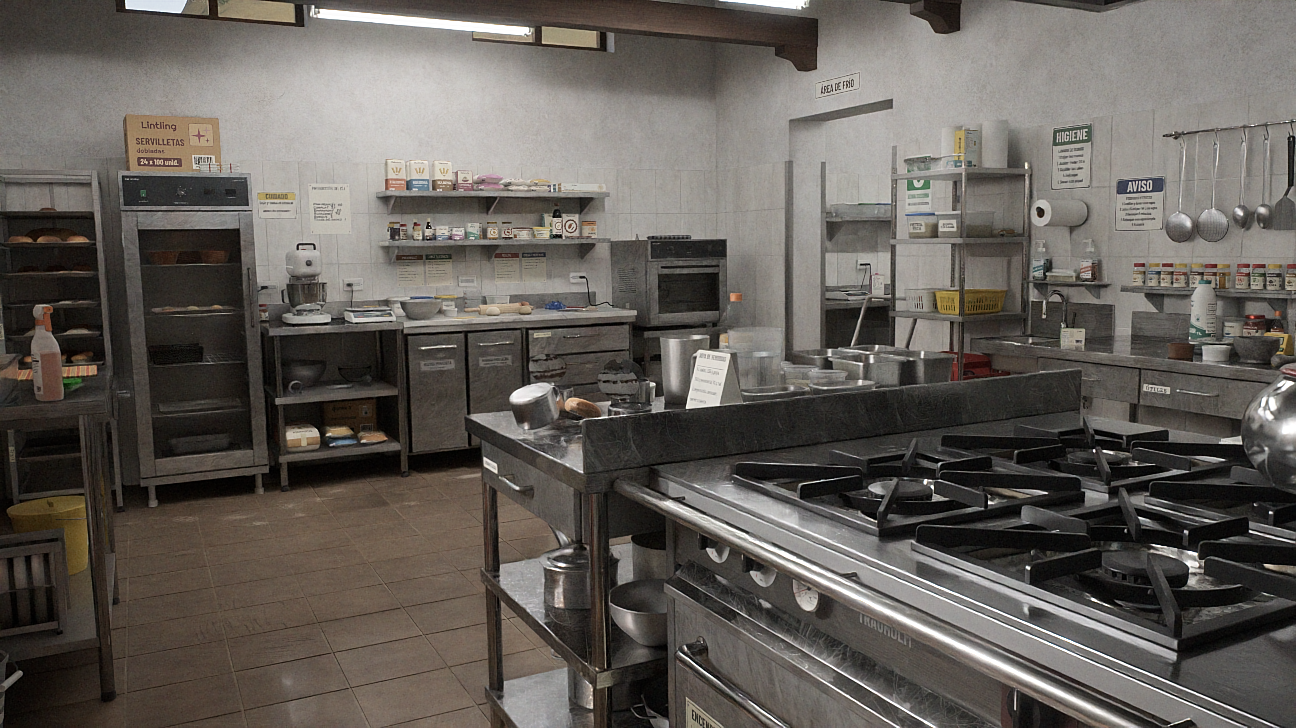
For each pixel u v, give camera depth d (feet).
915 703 4.132
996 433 6.982
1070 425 7.235
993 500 5.634
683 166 23.361
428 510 16.473
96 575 9.480
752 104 22.242
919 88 17.554
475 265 21.261
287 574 13.340
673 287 22.889
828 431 6.753
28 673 10.315
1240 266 12.356
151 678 10.146
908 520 4.707
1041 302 15.410
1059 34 14.870
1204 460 6.181
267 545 14.666
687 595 5.630
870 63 18.656
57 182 17.499
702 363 7.655
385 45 19.998
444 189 20.050
